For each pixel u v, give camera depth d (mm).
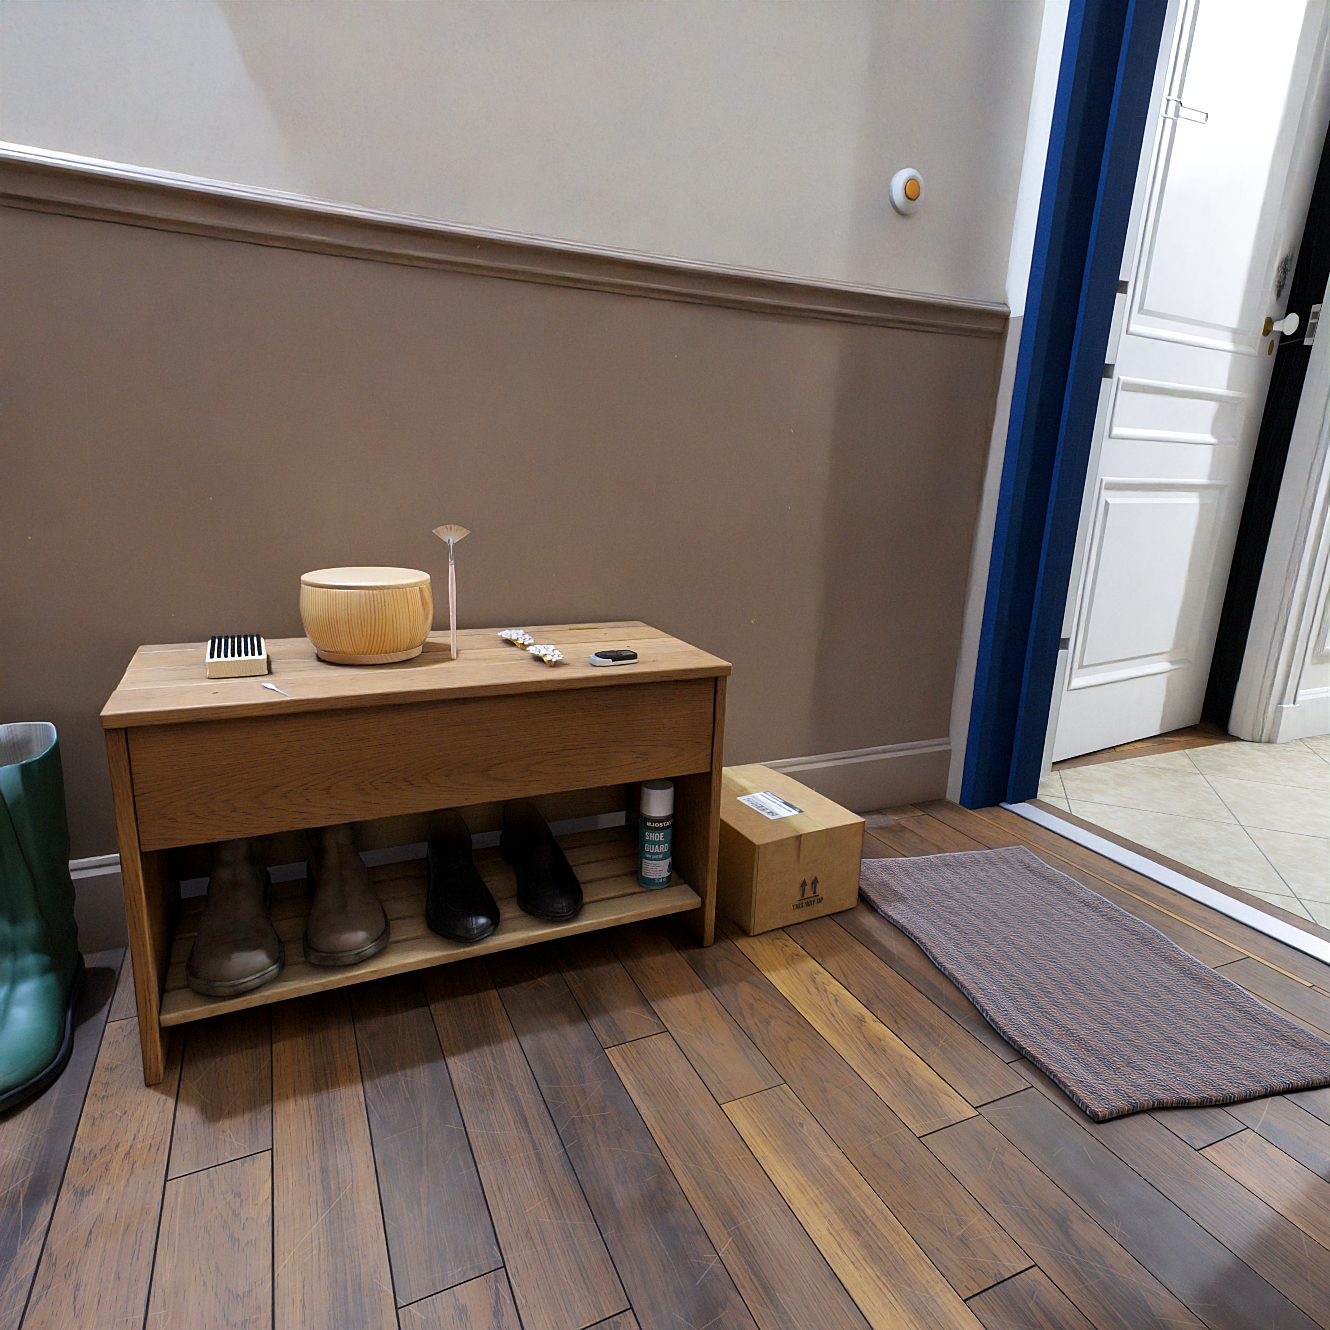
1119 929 1371
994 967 1251
